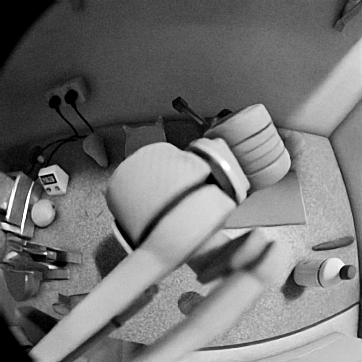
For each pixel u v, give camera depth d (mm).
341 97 402
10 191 214
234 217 404
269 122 149
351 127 460
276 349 288
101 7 140
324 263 281
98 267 315
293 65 331
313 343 285
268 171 154
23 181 256
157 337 274
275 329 314
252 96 442
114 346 344
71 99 281
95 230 348
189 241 97
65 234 323
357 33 193
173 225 99
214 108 484
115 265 327
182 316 308
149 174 108
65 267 290
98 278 304
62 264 290
